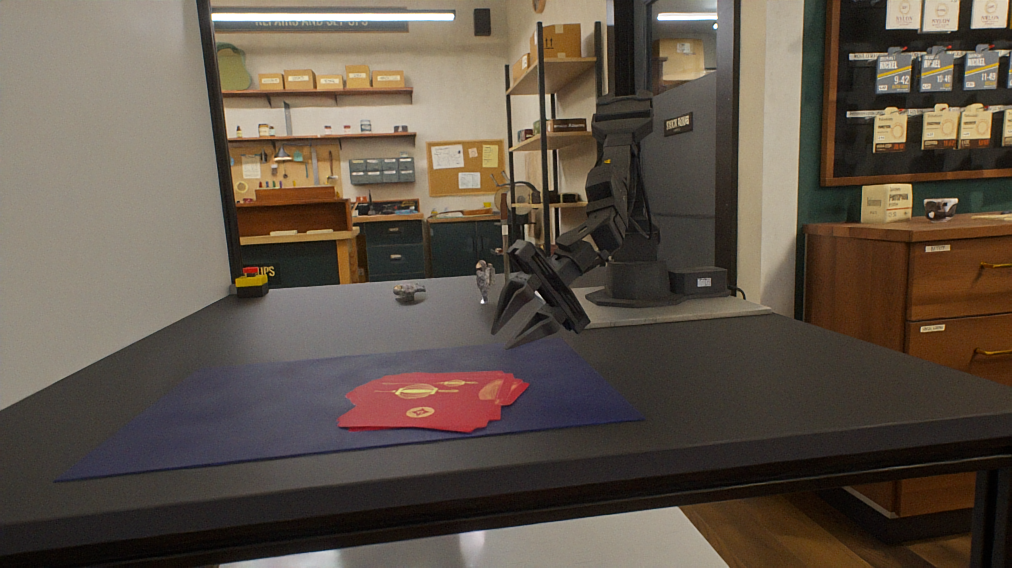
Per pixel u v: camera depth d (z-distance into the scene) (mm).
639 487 570
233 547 523
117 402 774
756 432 580
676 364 814
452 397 713
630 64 2905
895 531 1673
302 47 5345
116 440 640
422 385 766
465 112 5660
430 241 5378
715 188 2062
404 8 5424
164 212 1303
